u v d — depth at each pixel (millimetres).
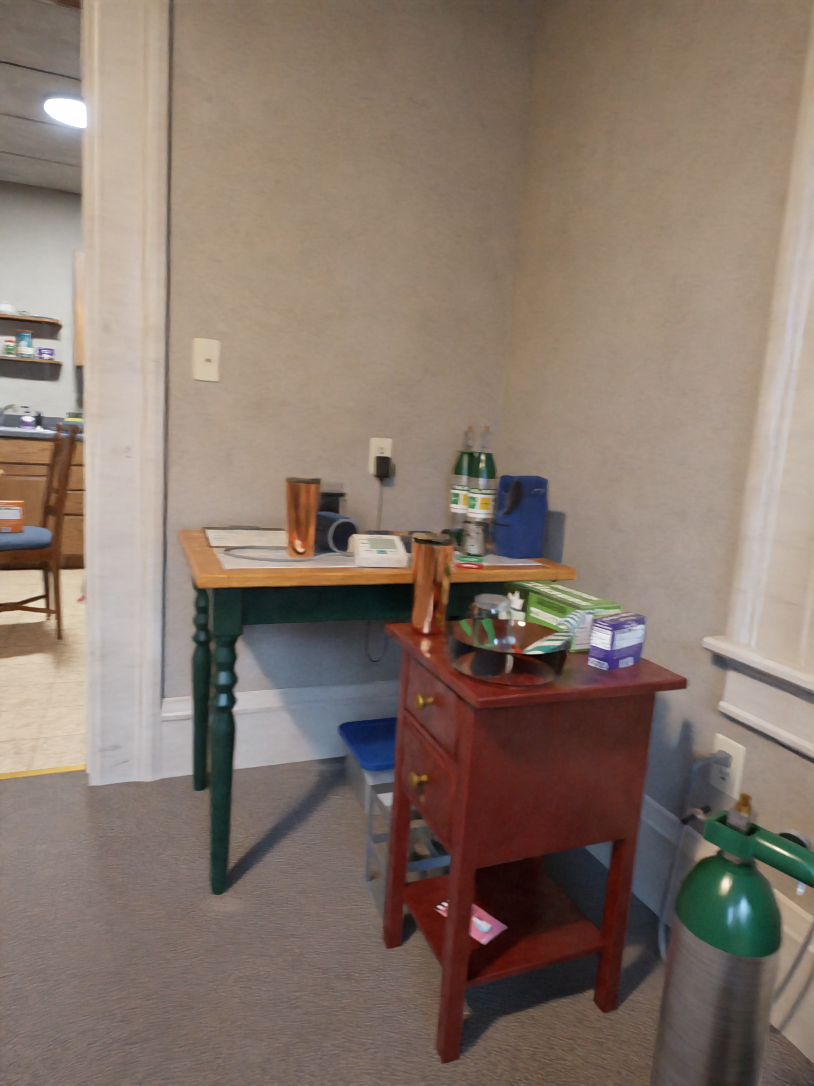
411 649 1235
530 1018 1258
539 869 1482
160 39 1696
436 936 1263
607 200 1763
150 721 1964
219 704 1451
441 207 2063
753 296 1348
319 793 1987
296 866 1650
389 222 2012
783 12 1289
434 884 1409
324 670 2171
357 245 1989
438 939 1256
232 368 1916
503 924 1304
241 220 1862
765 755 1319
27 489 4403
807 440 1222
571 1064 1170
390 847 1386
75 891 1513
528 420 2108
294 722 2142
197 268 1841
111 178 1718
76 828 1743
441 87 2003
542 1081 1135
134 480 1855
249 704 2078
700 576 1471
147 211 1754
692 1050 746
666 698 1562
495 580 1609
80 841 1691
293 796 1962
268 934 1423
